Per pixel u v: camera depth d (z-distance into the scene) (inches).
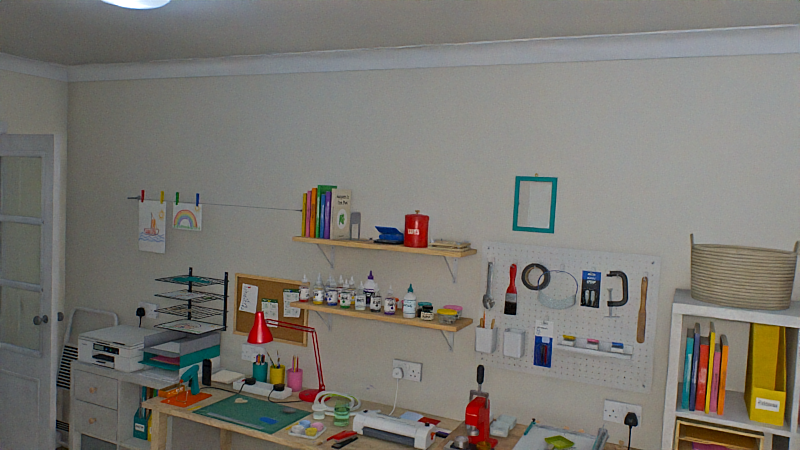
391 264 118.64
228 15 97.52
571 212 103.95
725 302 81.99
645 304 97.28
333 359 124.95
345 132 121.92
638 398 100.46
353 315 112.62
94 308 154.20
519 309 107.27
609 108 100.79
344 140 122.08
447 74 112.45
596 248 102.43
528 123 106.49
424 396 116.66
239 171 133.40
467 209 111.74
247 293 133.11
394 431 101.24
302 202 126.79
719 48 93.34
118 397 128.93
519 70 106.83
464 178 111.77
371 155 119.65
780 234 91.24
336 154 122.97
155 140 143.48
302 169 126.51
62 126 154.98
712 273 83.03
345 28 101.96
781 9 80.85
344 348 123.76
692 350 83.72
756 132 92.09
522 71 106.62
